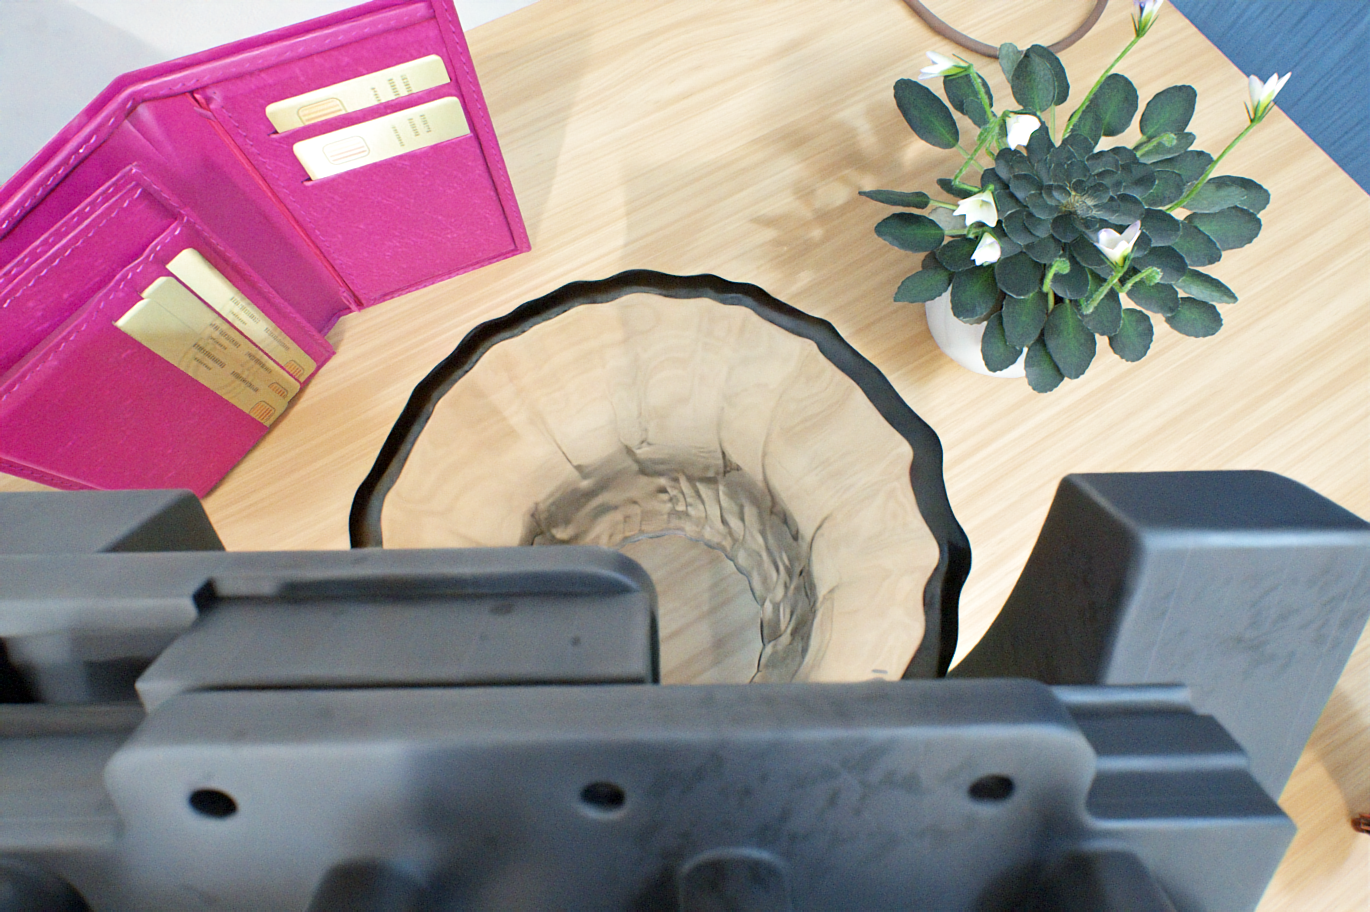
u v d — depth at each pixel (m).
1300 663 0.056
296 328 0.274
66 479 0.228
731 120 0.346
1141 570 0.053
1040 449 0.295
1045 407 0.301
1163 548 0.052
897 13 0.369
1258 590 0.053
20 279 0.182
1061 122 0.348
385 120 0.225
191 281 0.222
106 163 0.194
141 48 0.318
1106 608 0.055
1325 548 0.052
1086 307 0.234
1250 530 0.052
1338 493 0.290
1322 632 0.055
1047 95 0.271
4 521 0.056
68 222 0.185
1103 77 0.247
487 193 0.272
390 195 0.253
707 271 0.320
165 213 0.204
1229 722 0.059
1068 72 0.357
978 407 0.300
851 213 0.330
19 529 0.054
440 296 0.314
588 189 0.333
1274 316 0.315
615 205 0.330
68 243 0.186
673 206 0.330
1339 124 0.388
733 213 0.329
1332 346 0.311
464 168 0.256
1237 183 0.266
